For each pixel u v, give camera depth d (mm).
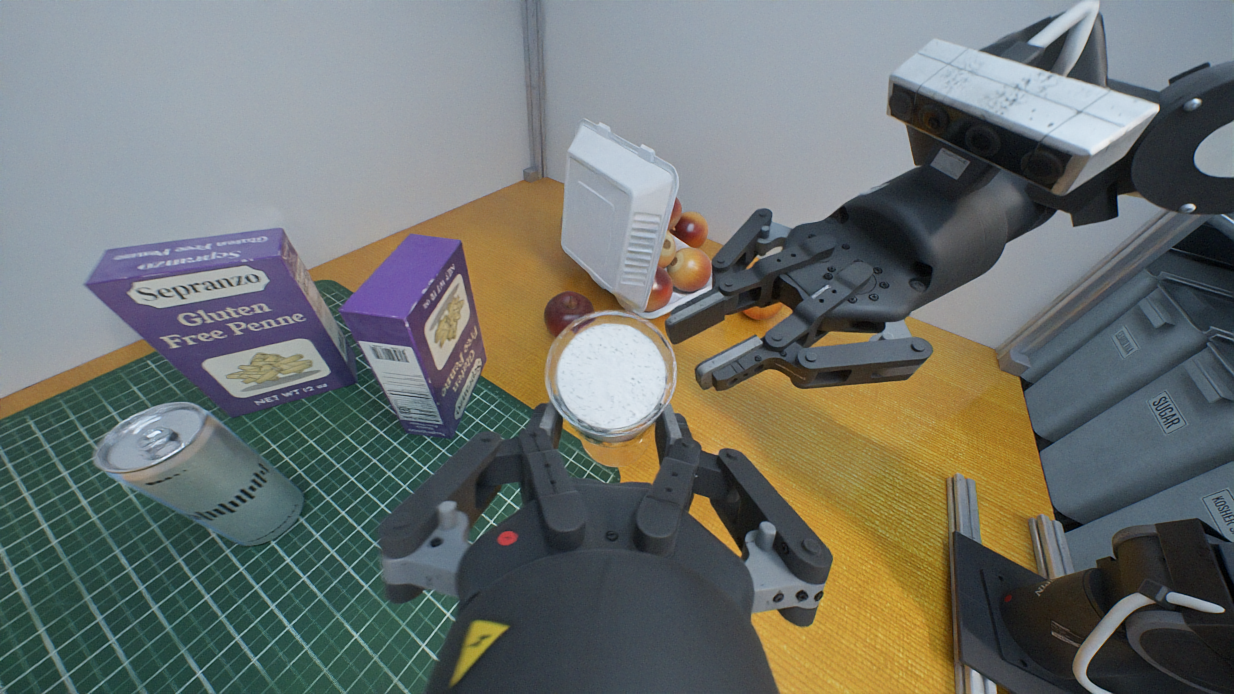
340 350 455
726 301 224
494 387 506
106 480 378
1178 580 252
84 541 341
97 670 285
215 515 300
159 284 324
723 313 230
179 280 328
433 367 374
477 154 830
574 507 112
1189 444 1003
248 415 442
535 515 119
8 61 349
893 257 205
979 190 190
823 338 653
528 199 909
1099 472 1193
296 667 297
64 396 435
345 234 669
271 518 339
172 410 281
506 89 820
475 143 813
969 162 178
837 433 514
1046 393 1549
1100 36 167
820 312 194
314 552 353
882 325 199
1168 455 1039
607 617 64
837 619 360
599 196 503
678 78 709
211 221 513
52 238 412
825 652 341
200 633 305
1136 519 1037
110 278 308
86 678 282
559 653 59
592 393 179
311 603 326
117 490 372
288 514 355
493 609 71
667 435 172
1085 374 1413
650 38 697
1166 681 280
